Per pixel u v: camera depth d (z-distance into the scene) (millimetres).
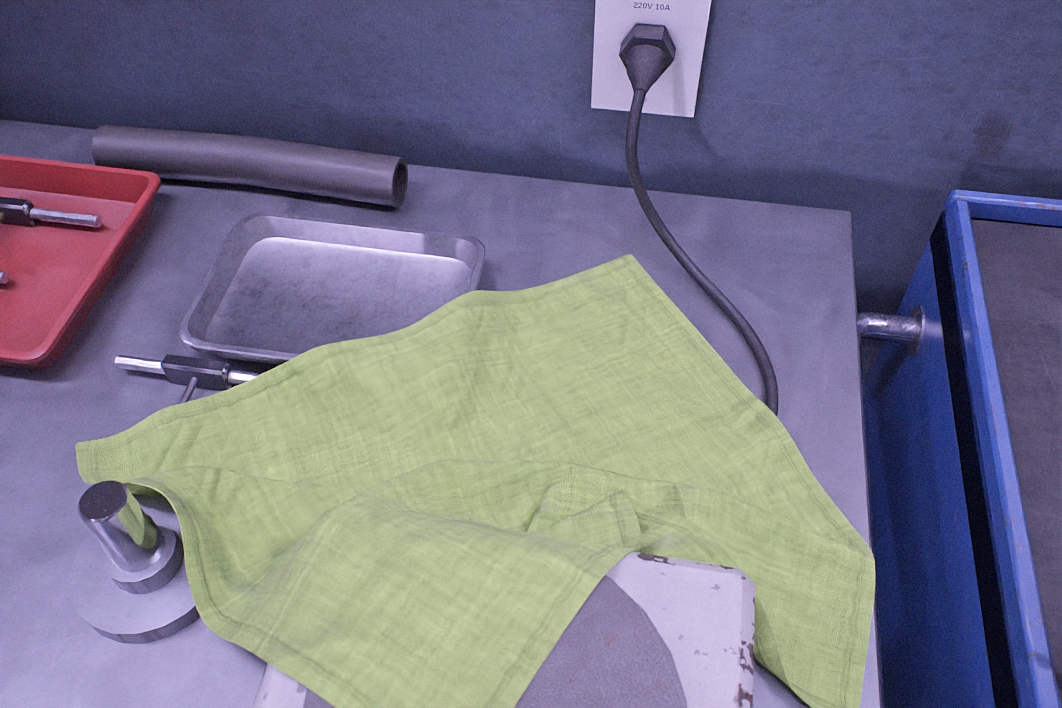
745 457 597
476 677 434
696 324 682
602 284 707
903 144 726
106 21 771
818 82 697
